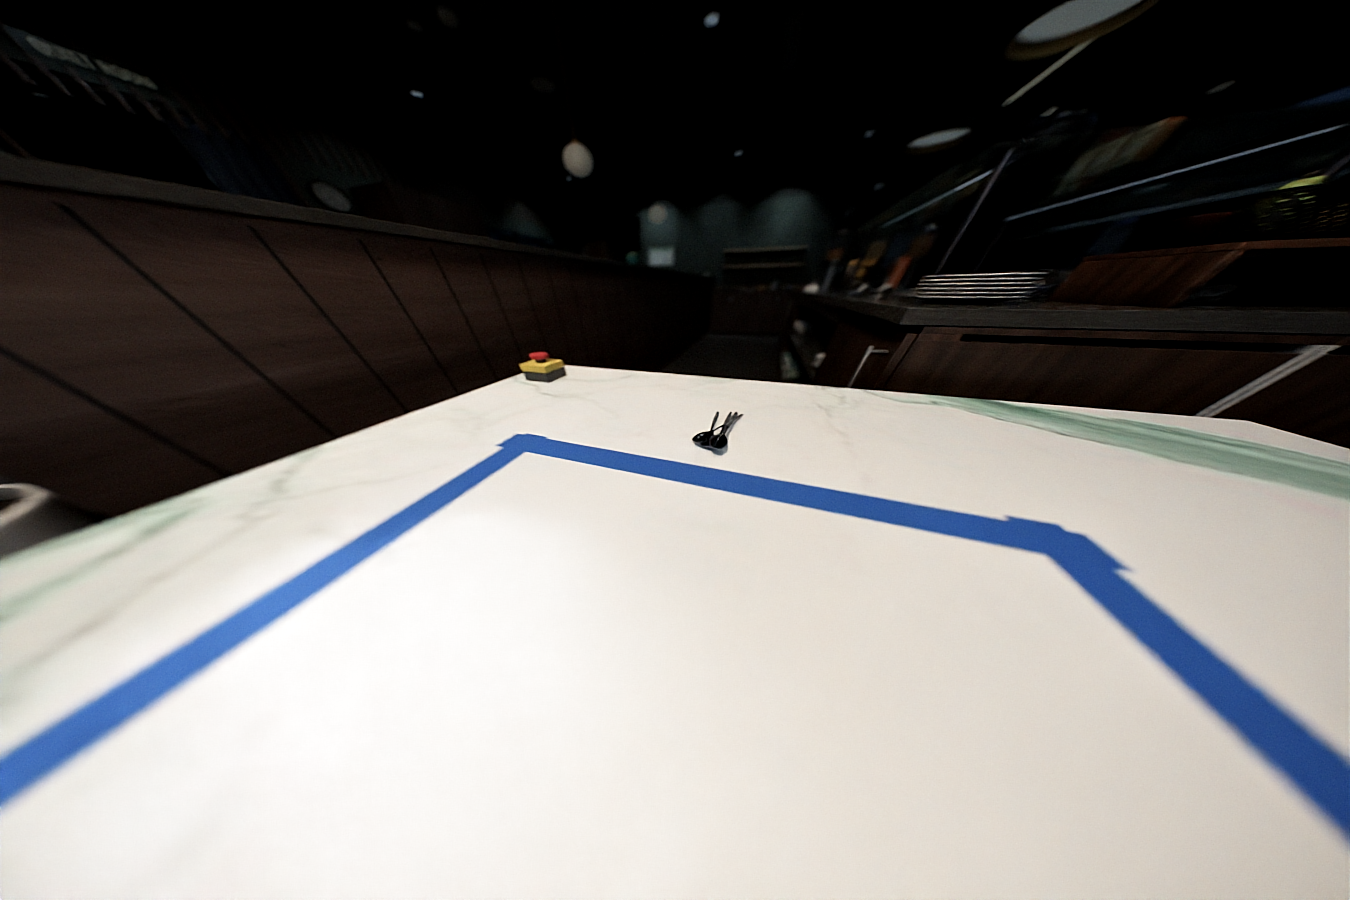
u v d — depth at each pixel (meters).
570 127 2.917
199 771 0.120
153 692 0.143
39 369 0.332
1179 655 0.153
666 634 0.165
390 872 0.098
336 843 0.104
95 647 0.162
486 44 1.918
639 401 0.503
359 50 1.953
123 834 0.106
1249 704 0.135
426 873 0.098
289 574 0.202
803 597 0.183
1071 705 0.135
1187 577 0.193
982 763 0.119
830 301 1.107
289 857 0.101
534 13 1.706
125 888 0.096
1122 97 2.550
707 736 0.127
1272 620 0.168
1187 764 0.118
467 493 0.281
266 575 0.202
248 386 0.475
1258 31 1.891
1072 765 0.118
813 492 0.276
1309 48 2.035
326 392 0.566
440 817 0.108
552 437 0.385
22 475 0.335
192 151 1.815
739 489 0.281
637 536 0.230
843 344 0.907
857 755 0.122
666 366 2.864
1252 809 0.108
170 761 0.122
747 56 2.045
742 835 0.104
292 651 0.159
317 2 1.626
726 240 4.208
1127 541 0.220
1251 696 0.137
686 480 0.296
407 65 2.089
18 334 0.319
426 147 2.854
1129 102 2.567
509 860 0.100
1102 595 0.182
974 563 0.204
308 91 2.109
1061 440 0.362
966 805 0.110
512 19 1.743
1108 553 0.210
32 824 0.108
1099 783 0.114
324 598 0.186
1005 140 0.762
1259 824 0.105
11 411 0.324
